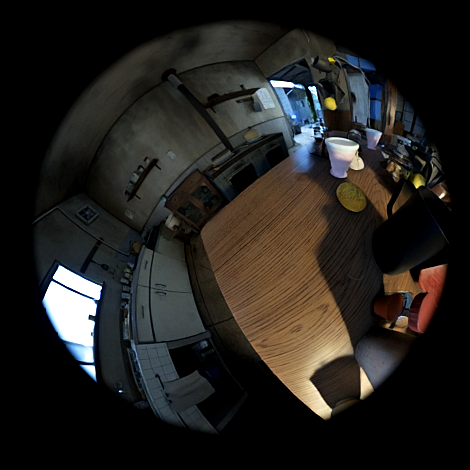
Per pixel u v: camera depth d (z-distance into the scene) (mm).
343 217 114
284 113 1043
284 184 234
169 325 388
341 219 115
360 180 103
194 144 1000
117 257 566
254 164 1034
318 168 197
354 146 56
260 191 267
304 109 2324
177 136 784
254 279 153
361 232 82
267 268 153
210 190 1320
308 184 192
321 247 120
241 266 179
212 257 229
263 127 1211
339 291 71
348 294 59
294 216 175
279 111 991
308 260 123
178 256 1258
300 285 111
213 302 820
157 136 613
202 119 767
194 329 522
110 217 642
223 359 348
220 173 924
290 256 143
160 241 1108
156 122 452
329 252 109
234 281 168
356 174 114
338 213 123
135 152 545
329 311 63
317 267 110
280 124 1242
